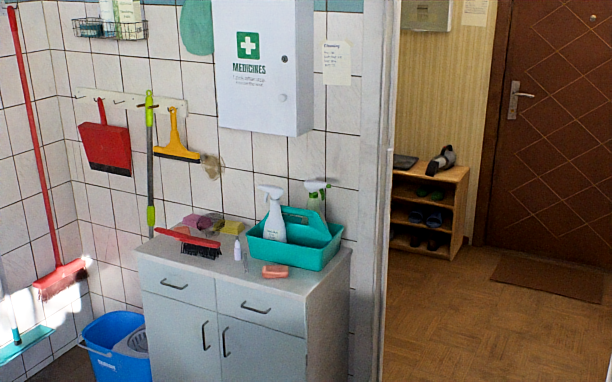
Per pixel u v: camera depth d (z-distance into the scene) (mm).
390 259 3930
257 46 1999
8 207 2589
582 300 3441
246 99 2090
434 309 3375
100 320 2873
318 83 2091
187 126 2429
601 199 3649
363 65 1977
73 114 2712
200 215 2475
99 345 2881
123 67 2481
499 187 3917
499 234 4025
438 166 3774
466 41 3676
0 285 2618
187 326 2270
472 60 3698
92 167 2707
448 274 3741
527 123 3699
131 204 2736
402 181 4170
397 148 4126
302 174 2250
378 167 2088
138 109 2495
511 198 3904
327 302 2137
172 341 2341
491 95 3702
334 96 2080
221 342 2213
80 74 2608
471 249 4055
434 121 3940
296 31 1925
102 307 3098
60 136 2773
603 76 3418
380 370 2475
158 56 2377
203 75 2307
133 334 2747
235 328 2153
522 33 3541
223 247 2267
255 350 2144
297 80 1987
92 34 2362
